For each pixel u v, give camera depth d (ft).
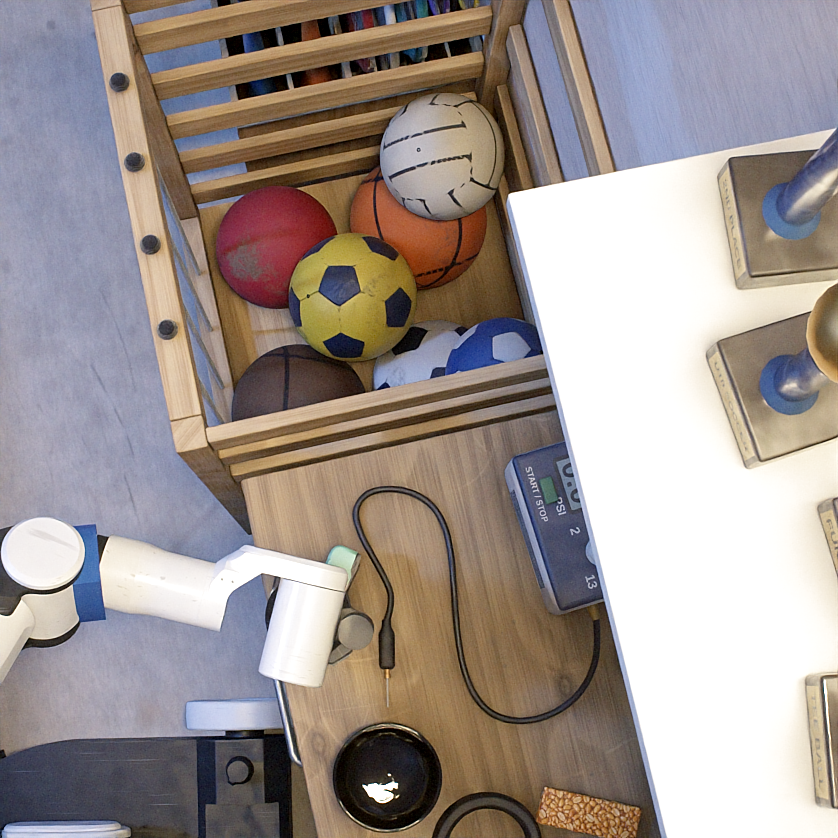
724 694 2.666
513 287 8.593
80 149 8.996
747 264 2.713
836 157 2.374
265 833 7.673
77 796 7.748
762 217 2.727
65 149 8.993
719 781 2.637
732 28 3.952
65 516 8.578
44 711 8.366
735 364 2.673
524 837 5.462
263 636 8.484
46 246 8.876
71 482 8.616
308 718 5.522
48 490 8.603
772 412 2.659
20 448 8.644
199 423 5.385
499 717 5.517
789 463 2.749
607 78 5.452
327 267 7.502
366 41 6.699
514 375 5.457
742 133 4.077
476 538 5.665
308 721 5.519
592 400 2.760
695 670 2.673
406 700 5.544
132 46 5.844
